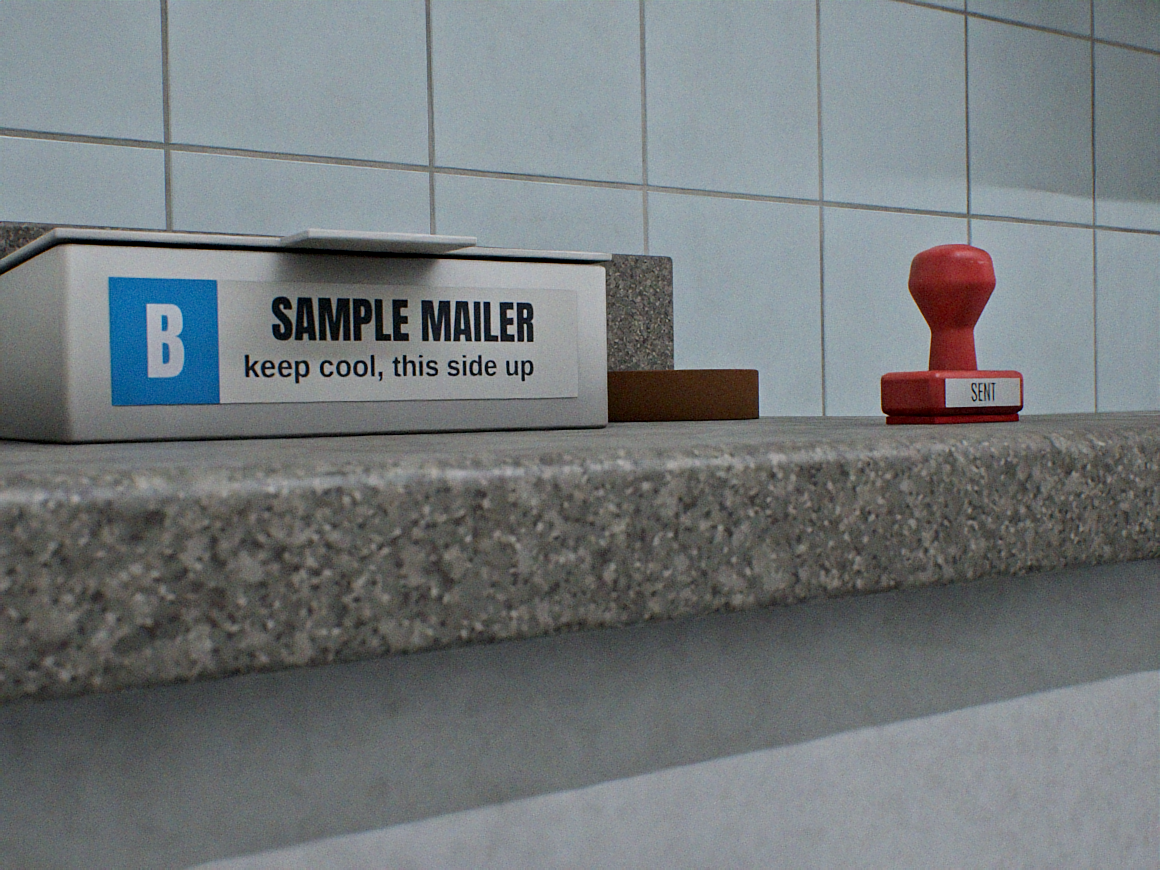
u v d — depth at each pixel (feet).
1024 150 3.587
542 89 2.768
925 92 3.381
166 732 0.898
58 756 0.861
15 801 0.847
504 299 1.676
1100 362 3.769
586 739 1.081
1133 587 1.470
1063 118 3.674
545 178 2.776
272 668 0.854
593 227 2.839
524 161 2.745
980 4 3.490
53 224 2.194
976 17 3.485
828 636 1.224
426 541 0.910
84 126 2.275
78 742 0.868
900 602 1.275
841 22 3.223
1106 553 1.311
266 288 1.525
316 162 2.504
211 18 2.392
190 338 1.482
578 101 2.816
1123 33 3.816
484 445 1.138
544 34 2.770
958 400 1.635
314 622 0.867
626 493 1.000
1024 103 3.586
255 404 1.521
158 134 2.342
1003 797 1.356
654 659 1.118
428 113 2.630
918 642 1.288
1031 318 3.608
